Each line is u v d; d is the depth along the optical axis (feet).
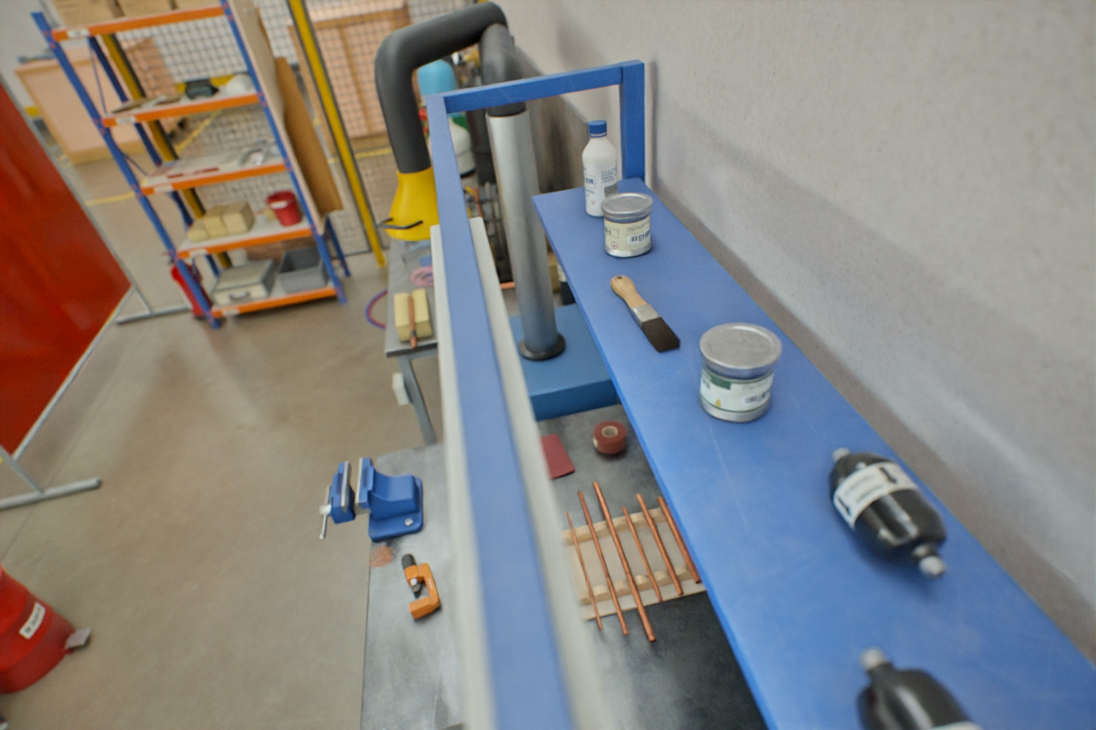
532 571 0.874
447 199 2.093
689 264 2.867
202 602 7.443
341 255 13.793
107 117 10.212
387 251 14.985
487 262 1.893
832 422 1.943
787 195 2.365
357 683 6.405
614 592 3.779
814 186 2.171
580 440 5.062
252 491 8.872
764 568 1.562
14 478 9.750
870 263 1.951
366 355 11.386
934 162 1.602
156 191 11.008
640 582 3.804
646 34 3.536
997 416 1.571
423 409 7.324
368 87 21.250
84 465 9.801
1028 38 1.279
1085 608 1.432
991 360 1.553
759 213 2.624
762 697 1.323
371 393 10.424
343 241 15.805
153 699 6.531
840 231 2.074
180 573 7.836
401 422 9.715
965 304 1.599
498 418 1.149
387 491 4.498
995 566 1.492
